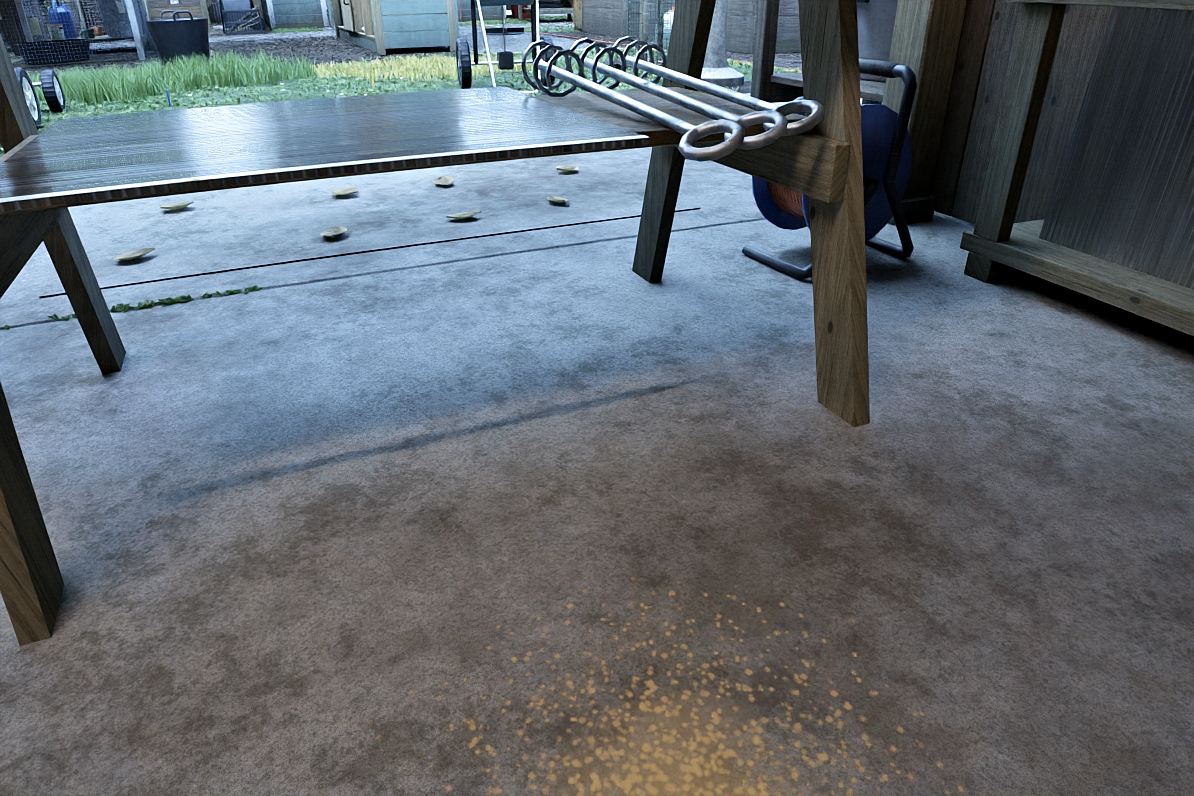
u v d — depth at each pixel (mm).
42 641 566
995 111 1366
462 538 675
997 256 1201
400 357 1001
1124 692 517
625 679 536
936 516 696
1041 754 477
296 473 765
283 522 695
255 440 821
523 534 679
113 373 967
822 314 848
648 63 982
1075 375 942
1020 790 455
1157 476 747
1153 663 539
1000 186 1169
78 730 497
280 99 3357
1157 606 589
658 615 591
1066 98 1237
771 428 836
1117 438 811
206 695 524
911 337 1046
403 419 859
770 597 607
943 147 1491
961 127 1442
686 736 495
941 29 1368
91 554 655
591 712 512
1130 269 1086
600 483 747
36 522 591
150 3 11034
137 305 1164
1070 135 1244
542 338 1050
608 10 7103
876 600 602
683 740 492
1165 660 541
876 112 1191
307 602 605
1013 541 663
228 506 717
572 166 1968
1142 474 750
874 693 522
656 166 1137
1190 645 553
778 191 1300
